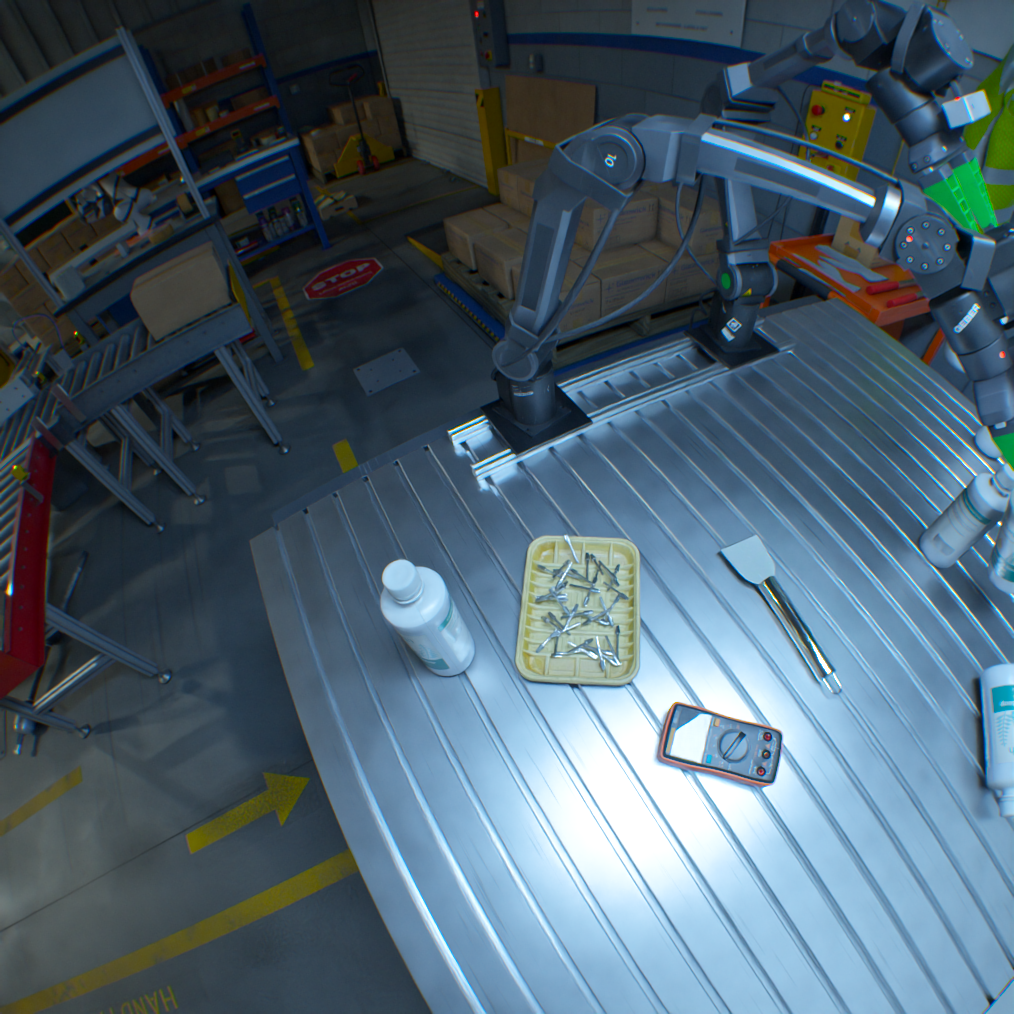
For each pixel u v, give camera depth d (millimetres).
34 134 760
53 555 1842
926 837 440
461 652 518
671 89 1514
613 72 1666
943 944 385
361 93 3876
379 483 689
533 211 396
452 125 3114
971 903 400
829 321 843
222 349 1428
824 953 402
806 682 530
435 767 513
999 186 746
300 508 685
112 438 2199
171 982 1057
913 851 436
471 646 545
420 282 2537
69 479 1892
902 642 542
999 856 417
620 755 521
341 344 2295
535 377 600
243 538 1758
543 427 677
